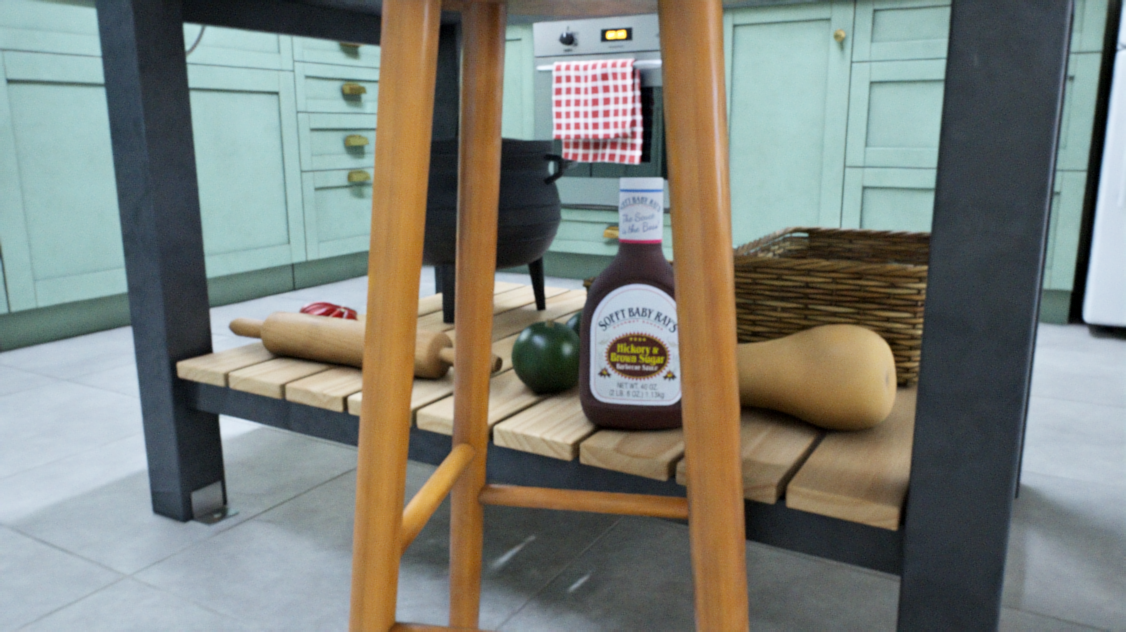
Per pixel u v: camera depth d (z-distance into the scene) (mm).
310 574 992
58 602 934
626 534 1087
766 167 2498
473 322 672
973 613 634
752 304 1002
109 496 1206
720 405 459
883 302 929
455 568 744
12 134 1914
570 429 825
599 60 2665
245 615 908
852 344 780
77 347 2042
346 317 1155
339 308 1195
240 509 1163
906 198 2323
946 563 638
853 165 2368
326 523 1120
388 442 496
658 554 1035
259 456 1352
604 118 2628
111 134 1044
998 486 609
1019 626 883
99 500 1193
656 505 698
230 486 1238
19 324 2031
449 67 1522
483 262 659
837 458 750
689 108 440
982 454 611
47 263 2017
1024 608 916
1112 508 1156
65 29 1998
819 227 1282
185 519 1119
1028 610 912
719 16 442
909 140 2292
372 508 501
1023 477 1259
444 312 1274
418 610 916
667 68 446
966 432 613
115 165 1052
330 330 1036
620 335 797
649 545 1058
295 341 1057
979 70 567
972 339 600
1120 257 2015
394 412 494
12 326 2018
